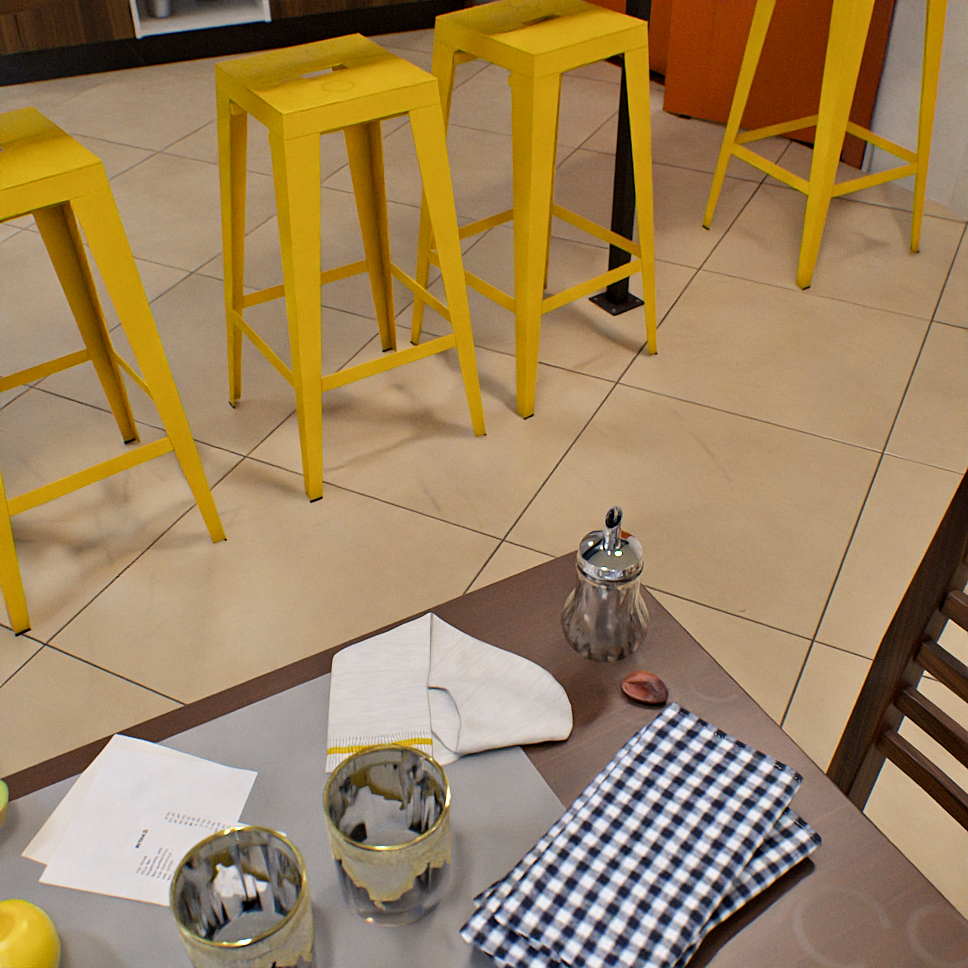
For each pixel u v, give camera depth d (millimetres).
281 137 1919
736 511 2278
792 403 2566
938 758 1807
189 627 2040
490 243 3169
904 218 3280
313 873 809
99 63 4233
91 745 902
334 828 726
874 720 1084
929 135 2913
